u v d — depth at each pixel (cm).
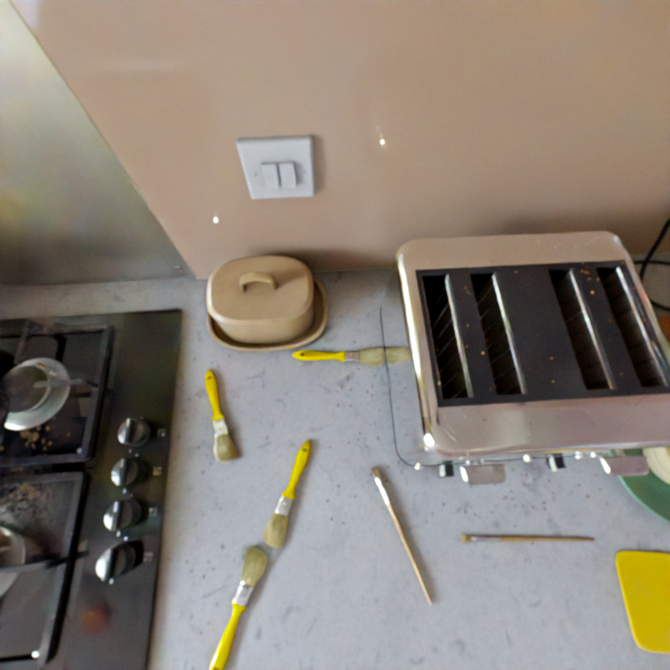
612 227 58.4
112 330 60.3
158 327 60.7
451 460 38.1
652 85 37.0
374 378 58.3
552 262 43.7
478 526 50.5
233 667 44.9
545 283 42.5
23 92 34.3
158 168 42.5
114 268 61.2
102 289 64.3
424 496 52.0
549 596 47.6
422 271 43.1
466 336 40.1
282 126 38.4
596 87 36.7
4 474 52.4
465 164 44.6
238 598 46.8
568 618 46.8
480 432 36.4
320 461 53.7
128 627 45.8
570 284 44.1
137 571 47.9
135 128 37.7
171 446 54.5
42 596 47.0
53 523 50.0
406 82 34.9
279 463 53.6
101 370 57.0
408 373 41.9
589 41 32.8
